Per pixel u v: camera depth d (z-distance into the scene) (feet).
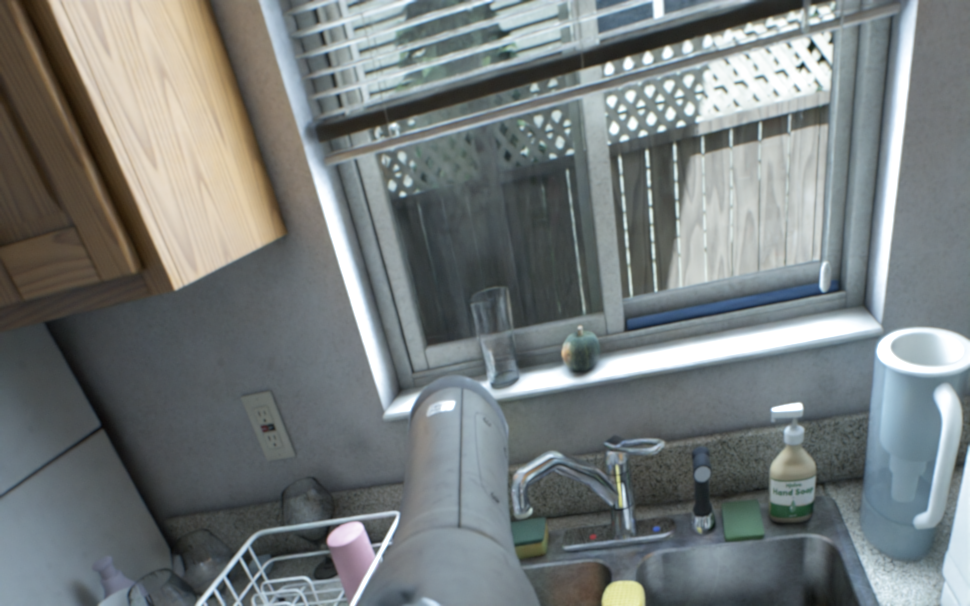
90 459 3.785
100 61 2.198
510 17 2.840
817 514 3.382
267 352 3.621
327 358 3.601
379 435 3.825
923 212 2.912
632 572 3.338
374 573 0.989
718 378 3.420
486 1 2.822
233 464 4.046
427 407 1.539
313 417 3.809
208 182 2.693
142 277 2.460
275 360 3.642
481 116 2.989
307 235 3.260
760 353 3.256
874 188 3.135
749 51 2.757
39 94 2.100
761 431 3.492
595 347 3.455
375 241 3.525
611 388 3.514
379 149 3.107
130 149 2.302
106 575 3.611
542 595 3.667
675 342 3.580
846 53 2.973
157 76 2.449
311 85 3.147
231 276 3.414
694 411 3.532
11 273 2.435
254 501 4.182
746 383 3.418
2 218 2.344
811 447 3.500
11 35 2.020
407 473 1.392
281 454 3.949
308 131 3.094
